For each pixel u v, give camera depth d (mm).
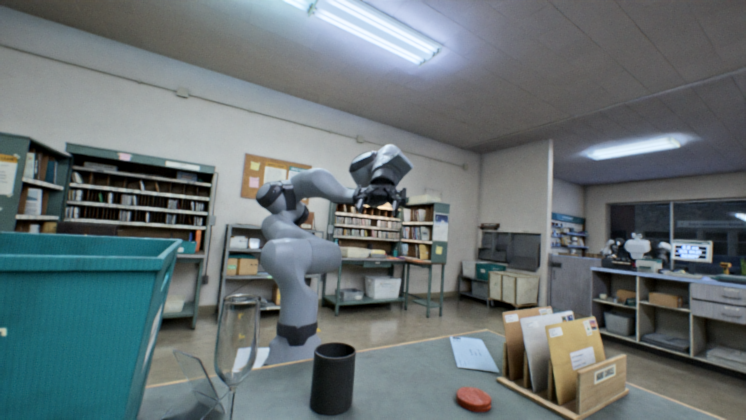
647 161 6119
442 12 2494
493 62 3136
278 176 4119
